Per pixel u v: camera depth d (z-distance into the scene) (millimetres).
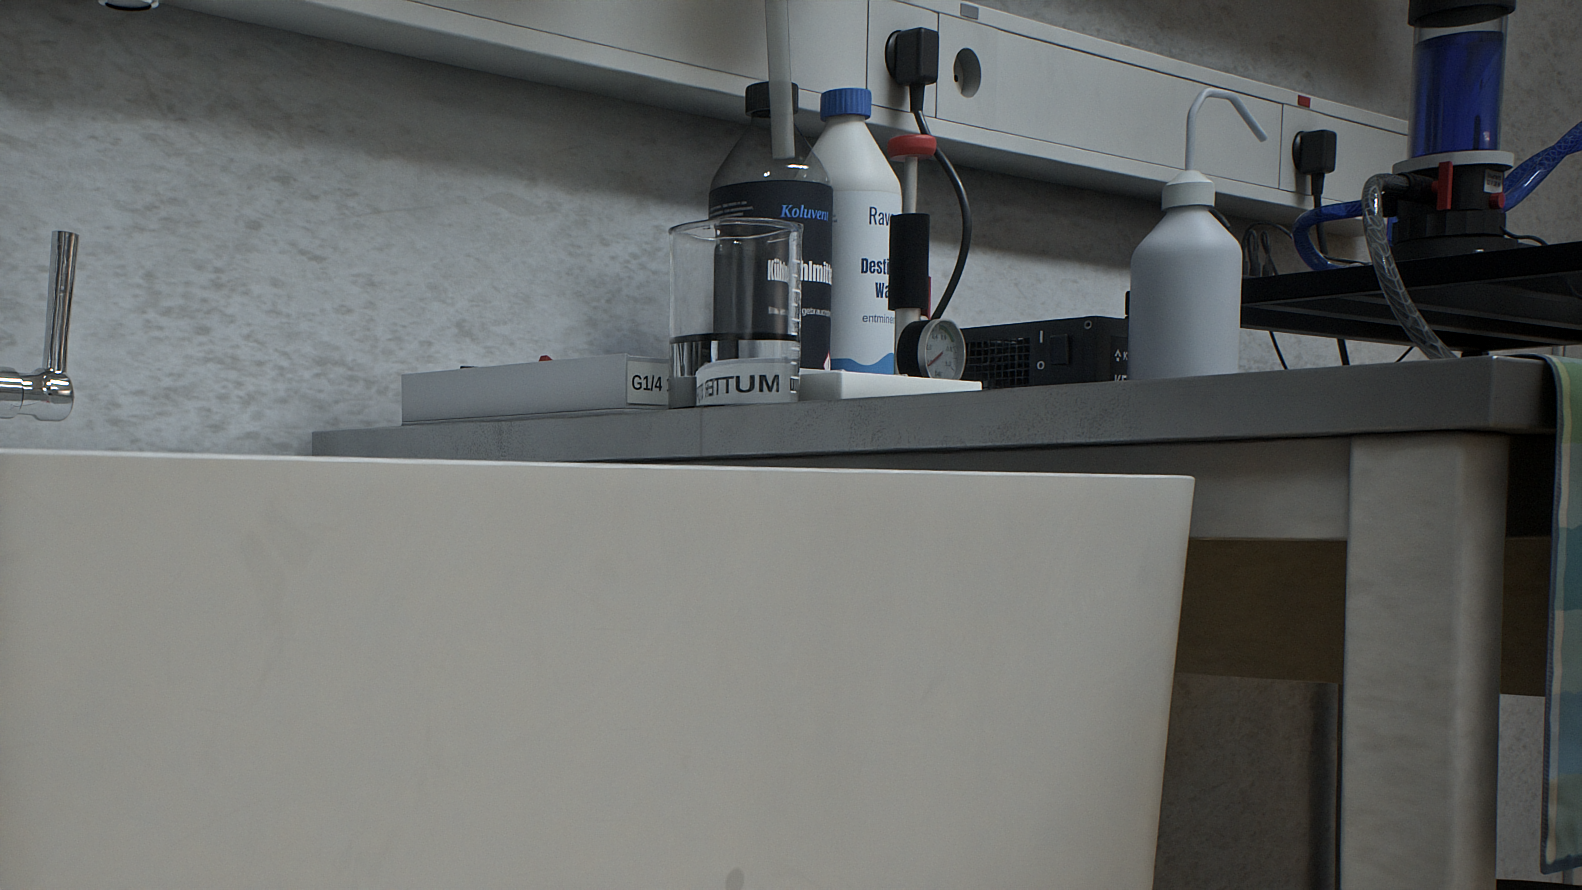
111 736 438
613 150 1399
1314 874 2168
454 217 1302
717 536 568
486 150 1318
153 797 447
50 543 423
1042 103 1646
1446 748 716
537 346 1358
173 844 452
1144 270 1326
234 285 1187
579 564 531
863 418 893
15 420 1094
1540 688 1194
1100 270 1831
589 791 543
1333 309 1620
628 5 1316
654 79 1337
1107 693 720
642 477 544
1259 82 1879
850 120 1400
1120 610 720
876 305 1385
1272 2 2010
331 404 1240
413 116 1274
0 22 1078
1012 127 1619
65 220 1109
